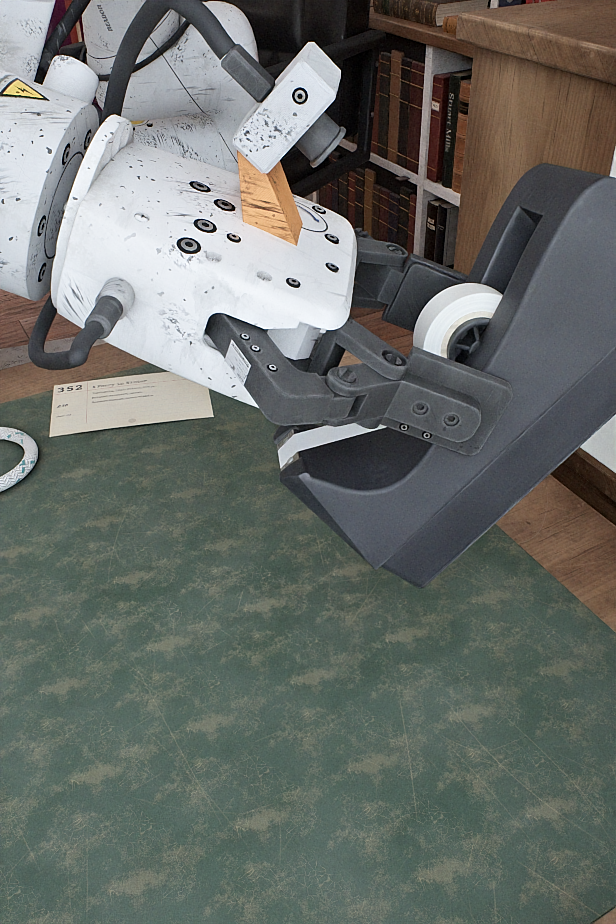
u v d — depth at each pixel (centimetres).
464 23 60.7
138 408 65.7
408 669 45.1
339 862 36.7
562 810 38.5
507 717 42.5
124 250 27.5
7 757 41.2
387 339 228.1
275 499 56.7
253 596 49.6
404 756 40.8
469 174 66.9
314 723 42.4
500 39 58.0
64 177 30.0
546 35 54.4
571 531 53.8
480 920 34.7
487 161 64.6
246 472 59.2
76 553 52.8
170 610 48.8
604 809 38.5
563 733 41.7
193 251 27.6
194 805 39.0
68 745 41.7
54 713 43.2
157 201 28.9
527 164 60.8
